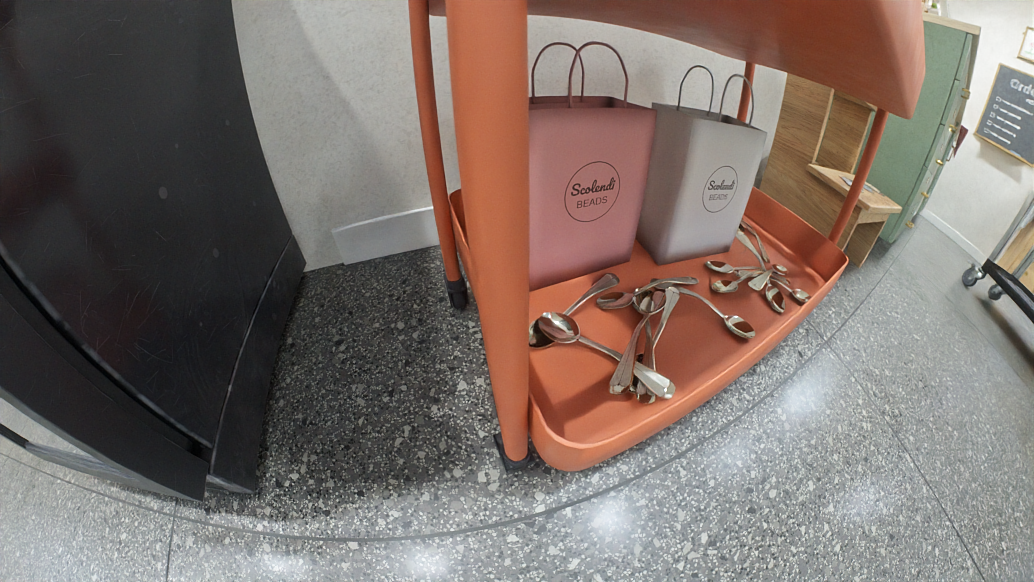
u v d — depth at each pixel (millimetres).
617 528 239
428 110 288
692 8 148
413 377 402
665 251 371
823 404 296
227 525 177
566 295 348
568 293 350
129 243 120
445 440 332
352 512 244
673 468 286
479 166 78
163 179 163
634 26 307
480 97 66
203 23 162
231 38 232
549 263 338
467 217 94
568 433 225
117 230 105
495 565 214
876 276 522
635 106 286
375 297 526
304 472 271
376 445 318
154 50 103
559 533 242
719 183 317
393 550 217
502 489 285
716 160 295
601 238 345
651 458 301
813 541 151
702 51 498
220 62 225
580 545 229
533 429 200
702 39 282
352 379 392
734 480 254
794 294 324
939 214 953
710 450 294
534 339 298
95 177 74
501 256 98
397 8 339
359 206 547
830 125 560
